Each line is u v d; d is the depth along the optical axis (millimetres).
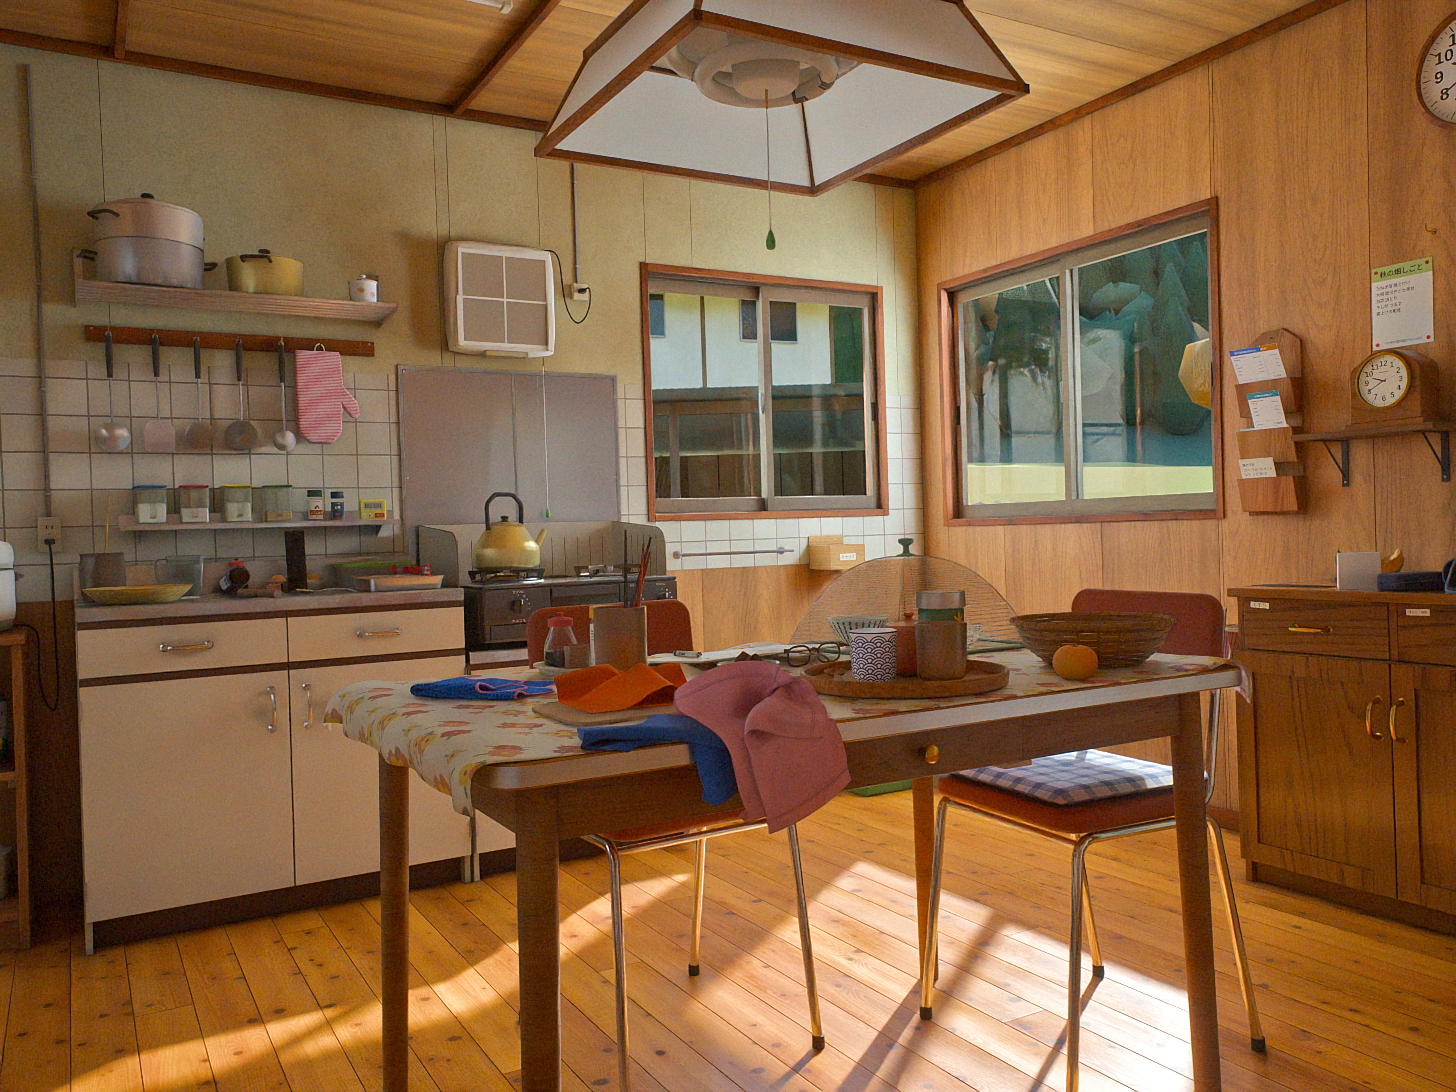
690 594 4056
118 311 3173
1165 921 2656
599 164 1939
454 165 3643
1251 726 2894
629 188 3948
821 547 4233
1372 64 2987
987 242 4224
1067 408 3943
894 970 2407
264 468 3355
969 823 3563
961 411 4454
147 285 2989
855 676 1581
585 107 1702
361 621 2956
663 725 1260
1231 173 3345
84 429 3130
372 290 3326
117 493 3168
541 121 3764
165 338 3215
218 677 2788
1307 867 2779
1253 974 2341
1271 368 3181
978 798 2033
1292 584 2963
